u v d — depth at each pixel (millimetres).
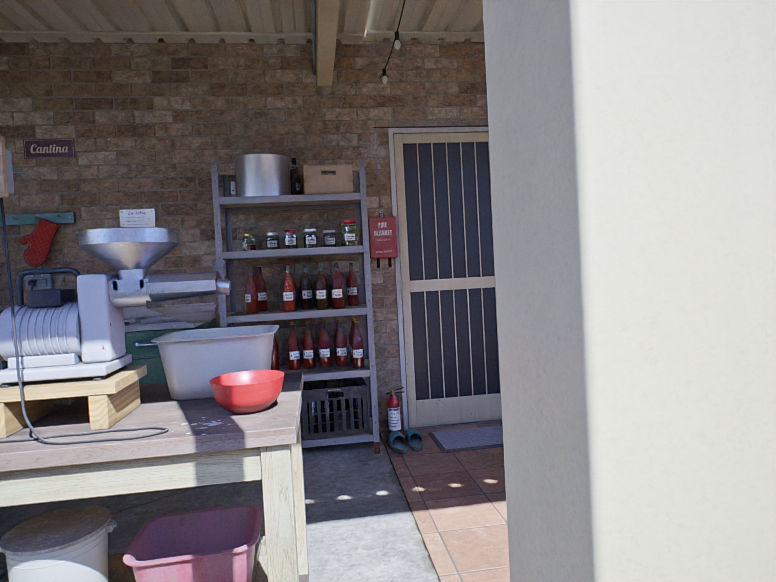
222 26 3153
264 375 1514
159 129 3347
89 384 1293
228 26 3157
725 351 183
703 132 180
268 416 1346
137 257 1357
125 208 3328
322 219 3498
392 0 2980
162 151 3351
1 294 3241
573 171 178
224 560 1460
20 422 1339
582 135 175
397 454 3141
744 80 182
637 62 176
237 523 1715
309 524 2322
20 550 1397
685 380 181
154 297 1403
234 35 3251
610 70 175
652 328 179
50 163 3264
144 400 1603
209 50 3380
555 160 191
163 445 1199
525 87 213
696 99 180
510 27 225
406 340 3593
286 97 3451
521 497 243
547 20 191
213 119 3392
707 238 181
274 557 1258
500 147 244
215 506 2556
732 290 183
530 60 207
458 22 3304
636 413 179
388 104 3542
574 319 183
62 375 1307
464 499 2490
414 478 2769
